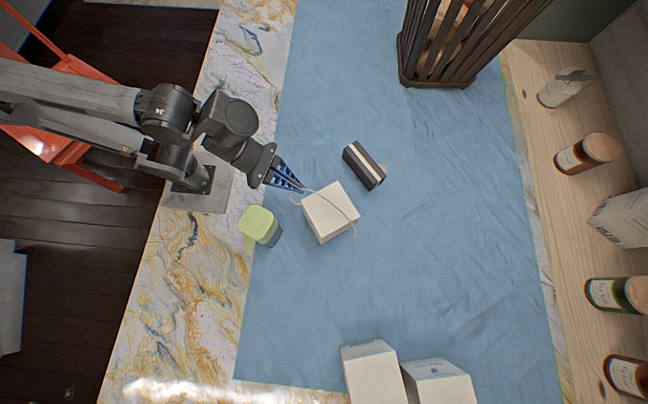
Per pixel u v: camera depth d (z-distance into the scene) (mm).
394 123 720
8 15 1874
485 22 538
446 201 642
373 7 877
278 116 732
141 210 1600
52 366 1323
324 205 532
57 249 1525
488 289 572
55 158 1199
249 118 376
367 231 619
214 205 630
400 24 849
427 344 537
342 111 736
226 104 356
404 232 617
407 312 558
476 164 675
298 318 557
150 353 538
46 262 1500
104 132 455
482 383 513
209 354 536
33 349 1350
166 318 560
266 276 587
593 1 745
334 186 546
